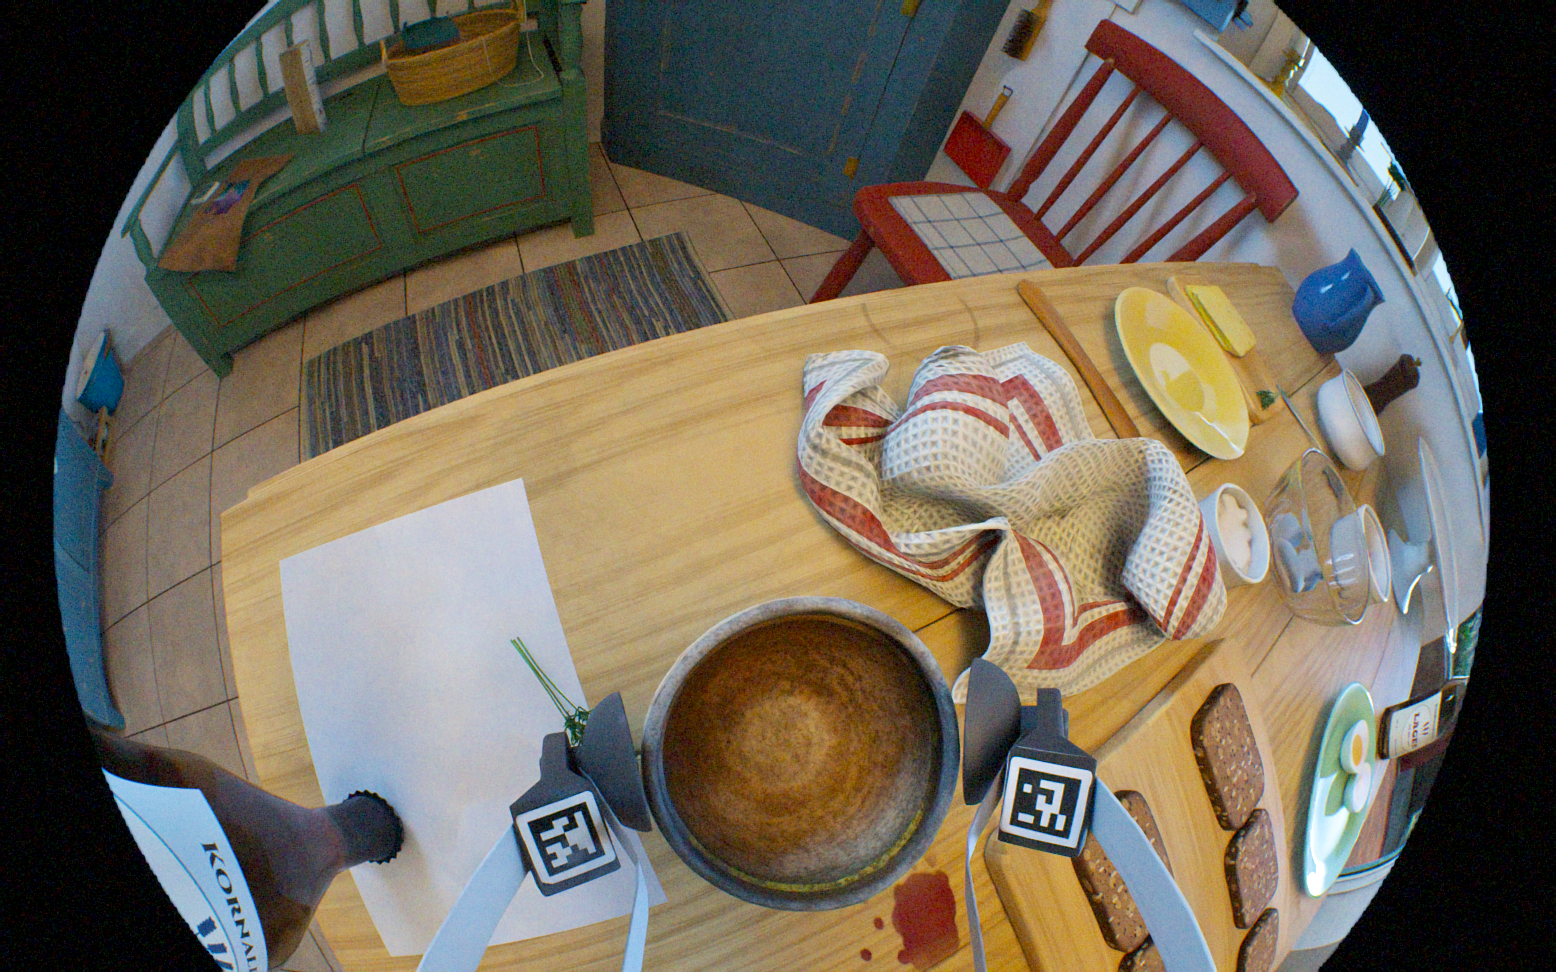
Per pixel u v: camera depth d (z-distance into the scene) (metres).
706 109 1.124
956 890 0.183
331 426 0.918
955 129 1.014
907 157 1.109
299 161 0.643
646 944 0.157
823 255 1.322
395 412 0.960
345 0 0.517
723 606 0.211
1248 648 0.253
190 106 0.333
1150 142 0.607
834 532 0.231
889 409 0.252
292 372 0.946
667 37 0.955
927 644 0.220
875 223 0.750
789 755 0.184
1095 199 0.732
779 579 0.219
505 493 0.211
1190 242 0.601
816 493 0.213
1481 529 0.197
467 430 0.218
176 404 0.838
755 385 0.251
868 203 0.763
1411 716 0.212
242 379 0.910
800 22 0.850
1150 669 0.235
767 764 0.181
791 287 1.257
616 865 0.103
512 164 0.935
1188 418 0.299
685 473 0.229
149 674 0.607
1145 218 0.738
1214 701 0.207
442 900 0.147
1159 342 0.326
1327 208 0.398
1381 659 0.292
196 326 0.718
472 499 0.207
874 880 0.128
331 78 0.716
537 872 0.092
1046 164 0.774
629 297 1.157
